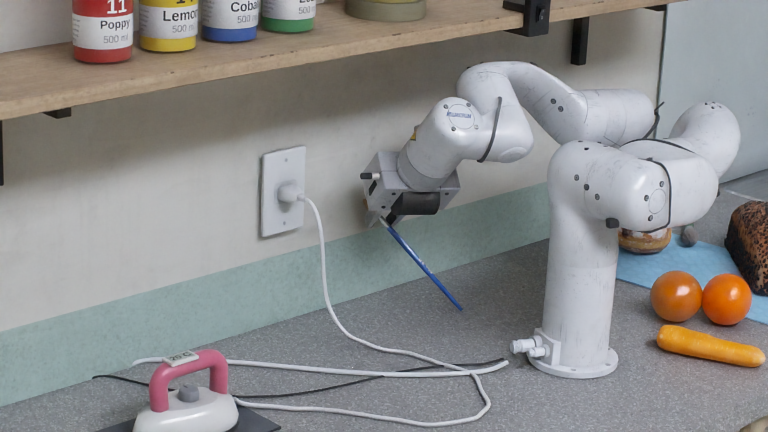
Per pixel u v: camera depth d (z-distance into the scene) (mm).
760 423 2260
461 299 2439
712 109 2328
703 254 2668
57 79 1759
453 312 2388
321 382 2134
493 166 2580
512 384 2155
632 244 2634
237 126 2178
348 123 2325
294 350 2230
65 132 1980
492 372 2190
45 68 1805
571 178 2112
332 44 1975
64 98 1716
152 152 2087
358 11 2123
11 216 1956
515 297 2456
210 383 1985
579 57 2621
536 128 2632
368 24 2093
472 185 2556
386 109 2373
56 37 1932
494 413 2068
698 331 2357
